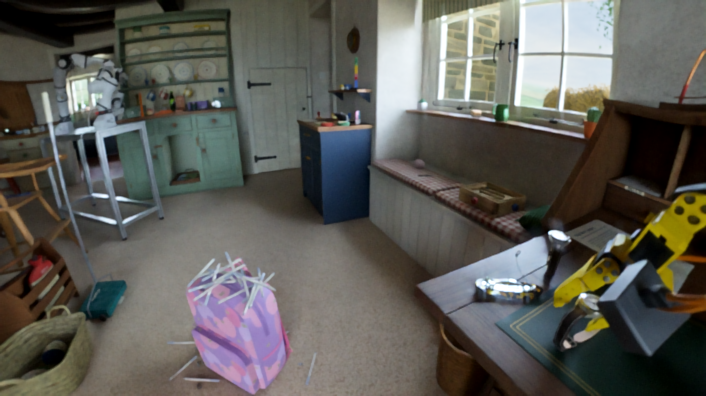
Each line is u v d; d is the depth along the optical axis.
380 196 2.006
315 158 2.140
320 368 0.997
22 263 1.391
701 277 0.292
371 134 2.102
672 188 0.435
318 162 2.075
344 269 1.617
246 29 2.912
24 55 2.465
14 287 0.862
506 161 1.476
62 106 1.827
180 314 1.219
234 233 2.016
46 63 2.583
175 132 2.582
